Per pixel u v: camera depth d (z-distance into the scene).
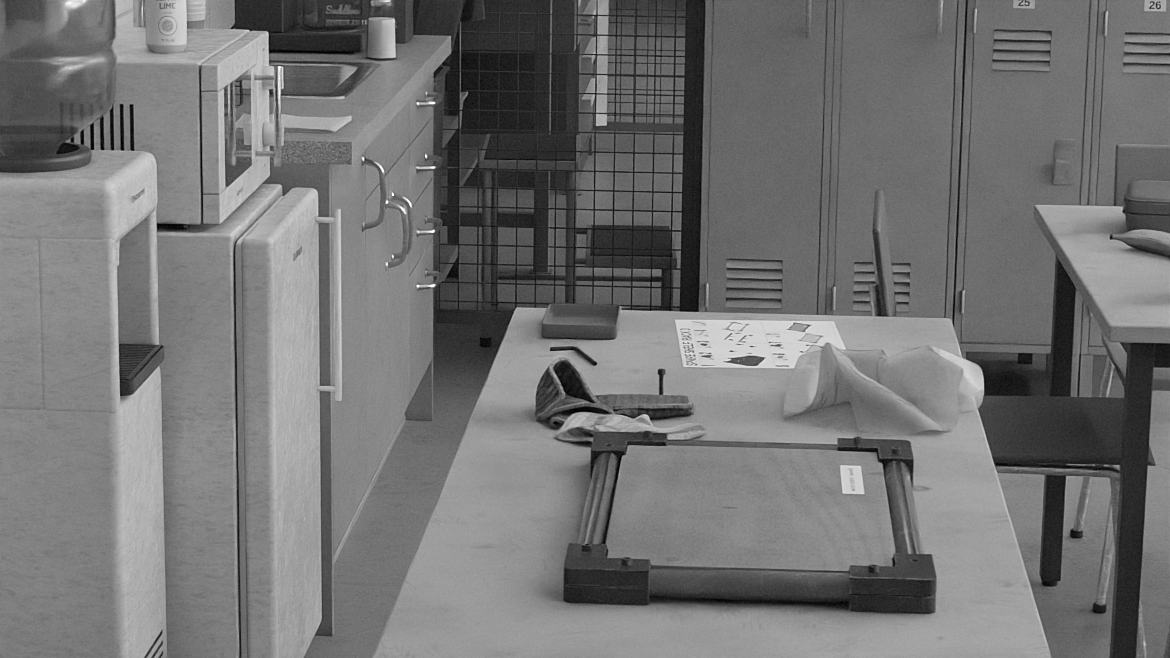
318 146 4.958
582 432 3.230
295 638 4.801
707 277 6.805
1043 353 6.797
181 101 4.436
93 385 4.172
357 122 5.179
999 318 6.783
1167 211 5.065
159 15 4.517
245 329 4.503
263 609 4.603
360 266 5.395
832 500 2.888
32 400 4.183
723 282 6.805
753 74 6.690
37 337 4.162
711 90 6.781
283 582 4.660
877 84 6.678
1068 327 5.384
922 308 6.789
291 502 4.722
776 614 2.620
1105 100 6.653
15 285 4.146
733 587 2.635
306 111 5.307
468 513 2.930
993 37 6.636
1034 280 6.757
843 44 6.662
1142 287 4.657
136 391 4.299
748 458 3.043
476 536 2.850
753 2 6.653
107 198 4.111
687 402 3.318
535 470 3.096
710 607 2.638
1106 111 6.658
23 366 4.172
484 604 2.637
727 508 2.855
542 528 2.881
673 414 3.325
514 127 9.835
